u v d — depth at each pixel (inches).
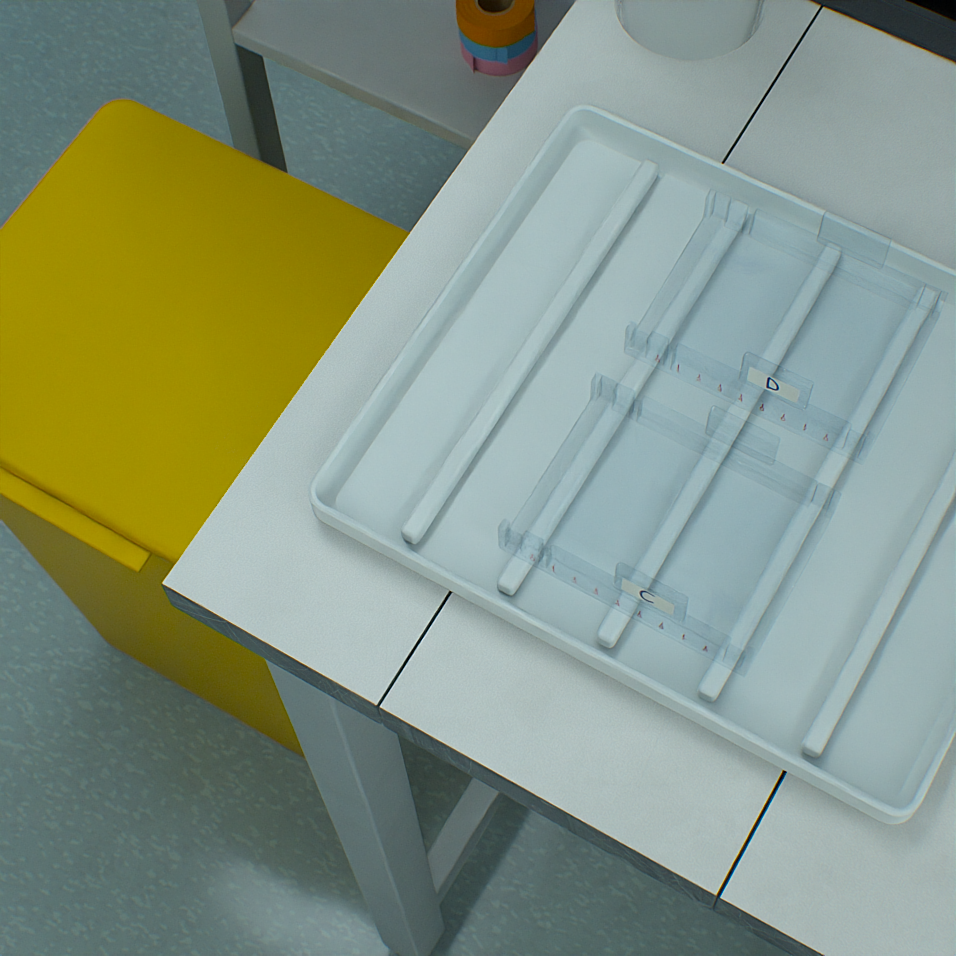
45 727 64.68
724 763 26.85
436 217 31.39
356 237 49.10
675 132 32.00
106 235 49.46
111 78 77.68
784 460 28.91
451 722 27.31
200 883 61.94
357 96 52.83
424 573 28.04
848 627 27.61
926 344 29.76
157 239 49.33
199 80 77.42
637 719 27.21
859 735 26.84
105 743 64.33
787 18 33.06
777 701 27.13
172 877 62.07
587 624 27.80
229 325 48.01
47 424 46.90
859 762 26.65
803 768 26.08
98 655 65.84
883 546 28.18
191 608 28.73
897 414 29.20
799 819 26.43
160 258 49.05
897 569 27.63
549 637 27.34
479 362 29.93
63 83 77.67
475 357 29.98
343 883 61.76
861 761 26.66
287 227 49.33
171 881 62.01
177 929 61.26
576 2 33.40
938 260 30.61
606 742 27.07
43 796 63.53
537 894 61.34
